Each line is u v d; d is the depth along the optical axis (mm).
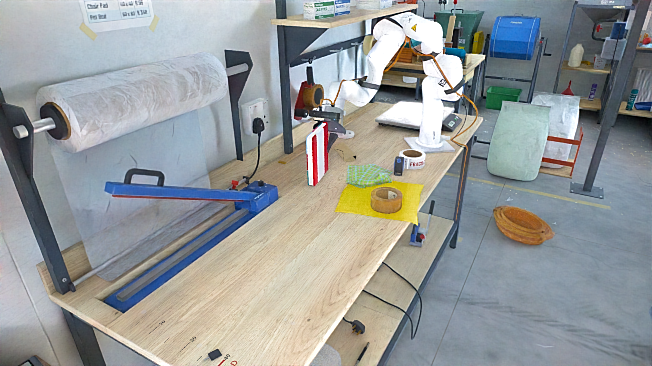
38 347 1109
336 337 1792
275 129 1843
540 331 2083
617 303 2253
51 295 1069
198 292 1074
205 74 1203
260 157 1730
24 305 1053
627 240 2772
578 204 3197
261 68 1667
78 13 1014
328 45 2085
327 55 2004
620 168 3765
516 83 5602
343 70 2284
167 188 1100
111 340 1313
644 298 2286
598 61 4810
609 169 3747
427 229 2442
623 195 3319
